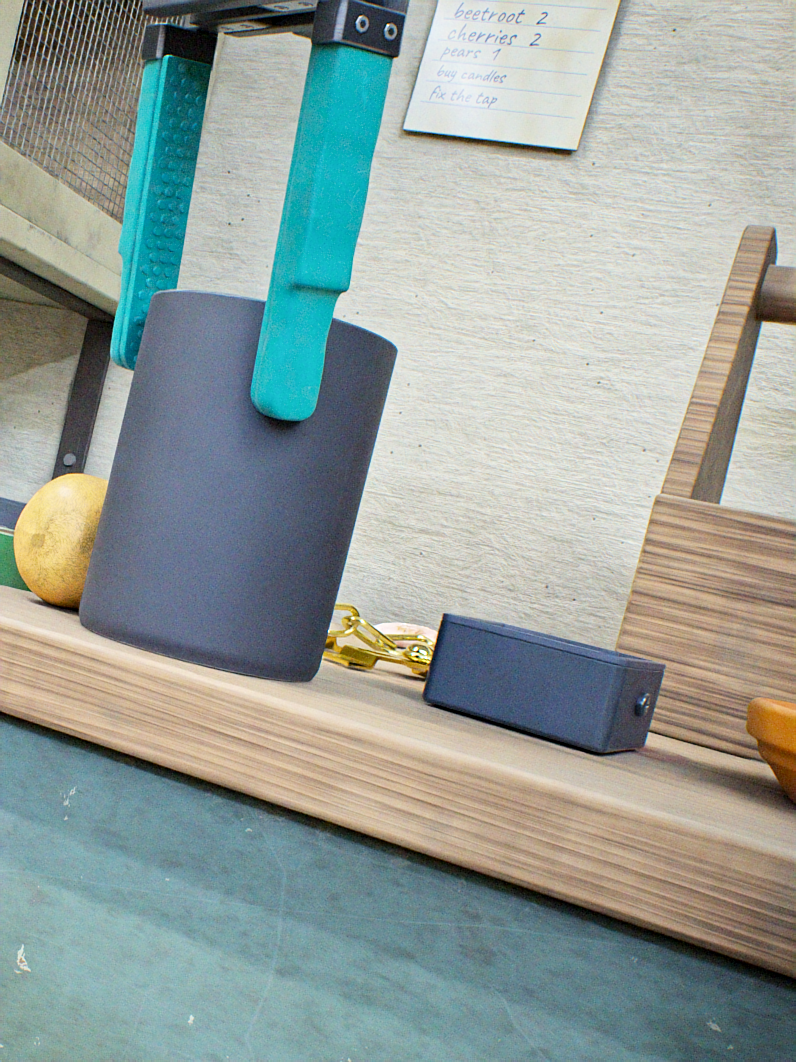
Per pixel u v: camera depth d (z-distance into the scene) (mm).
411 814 328
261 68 836
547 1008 331
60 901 394
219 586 375
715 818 314
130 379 869
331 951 356
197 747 355
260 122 835
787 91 702
